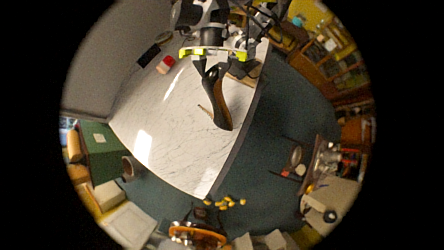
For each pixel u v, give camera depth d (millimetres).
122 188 1033
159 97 392
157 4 183
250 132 1223
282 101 1277
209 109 386
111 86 324
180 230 488
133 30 226
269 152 1192
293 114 1256
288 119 1246
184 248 562
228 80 401
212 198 1109
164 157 363
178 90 396
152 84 401
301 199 904
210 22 115
